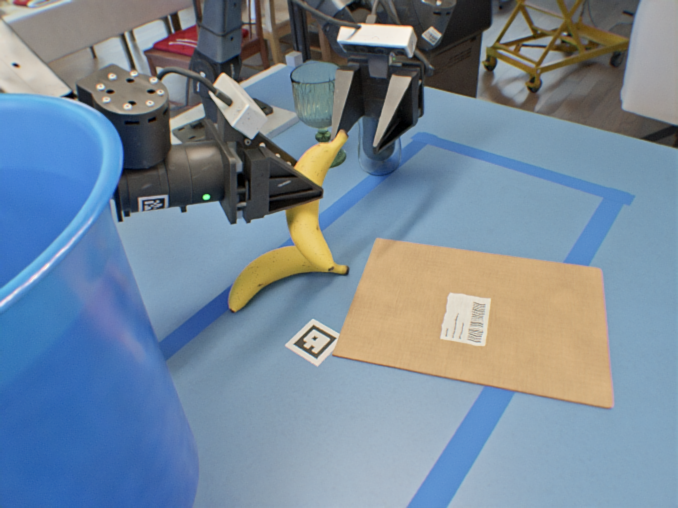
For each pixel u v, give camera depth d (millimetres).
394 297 658
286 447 520
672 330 594
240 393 572
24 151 401
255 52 2562
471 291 657
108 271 317
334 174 886
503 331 606
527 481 478
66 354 282
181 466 449
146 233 800
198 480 500
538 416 526
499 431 517
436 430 523
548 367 564
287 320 647
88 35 2278
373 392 562
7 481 279
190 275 721
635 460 484
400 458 504
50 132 382
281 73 1228
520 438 510
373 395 559
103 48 3956
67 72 3633
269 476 499
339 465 503
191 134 975
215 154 512
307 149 955
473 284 666
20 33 2053
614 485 469
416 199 817
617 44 2972
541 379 554
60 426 293
